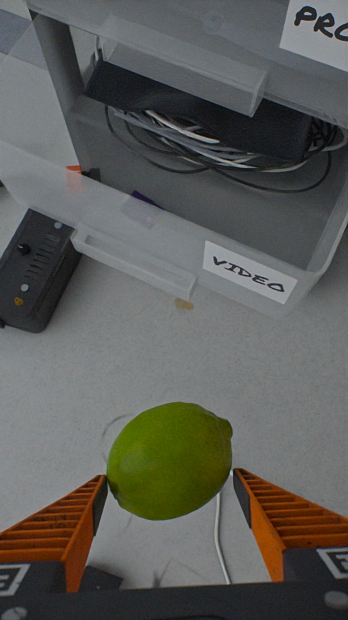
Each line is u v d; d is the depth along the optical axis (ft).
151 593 0.414
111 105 1.414
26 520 0.652
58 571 0.501
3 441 1.946
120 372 2.022
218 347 2.046
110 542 1.825
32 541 0.580
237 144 1.358
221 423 0.871
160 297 2.120
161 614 0.383
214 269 1.283
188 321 2.084
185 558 1.803
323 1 0.858
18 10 2.646
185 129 1.417
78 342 2.065
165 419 0.822
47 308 2.013
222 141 1.355
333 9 0.862
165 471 0.779
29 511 1.864
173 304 2.109
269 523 0.601
